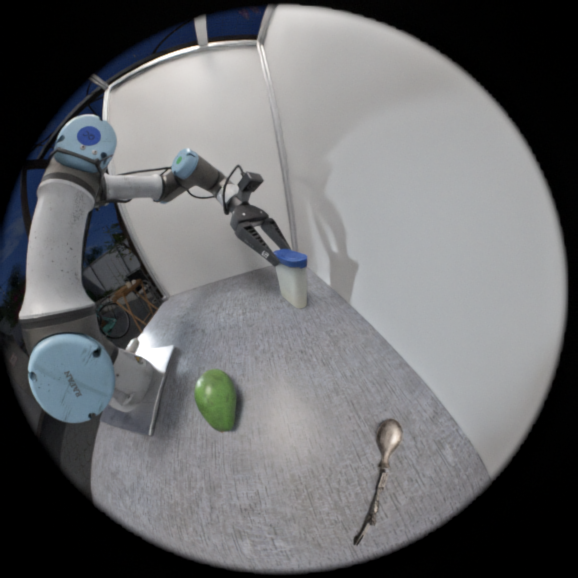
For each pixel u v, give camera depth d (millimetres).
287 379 168
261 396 149
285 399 143
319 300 309
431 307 99
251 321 285
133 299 2614
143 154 172
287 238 497
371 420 95
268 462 76
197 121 179
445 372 75
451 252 66
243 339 244
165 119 131
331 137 137
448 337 77
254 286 416
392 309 162
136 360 156
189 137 204
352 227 201
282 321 272
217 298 390
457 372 60
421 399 88
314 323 253
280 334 243
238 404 140
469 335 53
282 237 300
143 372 146
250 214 253
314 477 56
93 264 1971
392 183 99
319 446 86
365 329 214
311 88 85
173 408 124
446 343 79
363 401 118
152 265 380
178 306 386
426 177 61
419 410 78
